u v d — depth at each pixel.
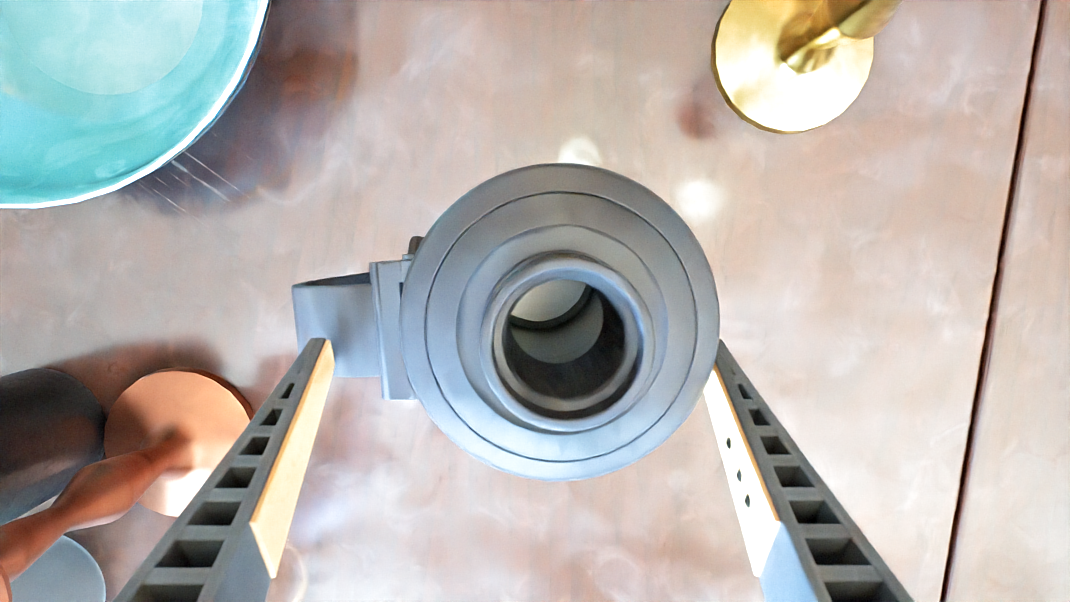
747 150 0.385
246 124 0.381
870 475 0.407
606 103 0.381
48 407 0.360
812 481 0.131
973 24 0.379
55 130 0.360
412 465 0.404
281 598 0.412
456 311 0.147
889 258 0.393
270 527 0.129
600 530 0.409
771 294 0.394
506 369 0.136
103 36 0.369
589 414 0.132
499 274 0.146
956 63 0.381
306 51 0.377
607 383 0.137
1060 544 0.413
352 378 0.397
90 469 0.314
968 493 0.410
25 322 0.392
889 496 0.409
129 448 0.385
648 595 0.414
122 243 0.387
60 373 0.392
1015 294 0.396
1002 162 0.387
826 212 0.390
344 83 0.379
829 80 0.367
